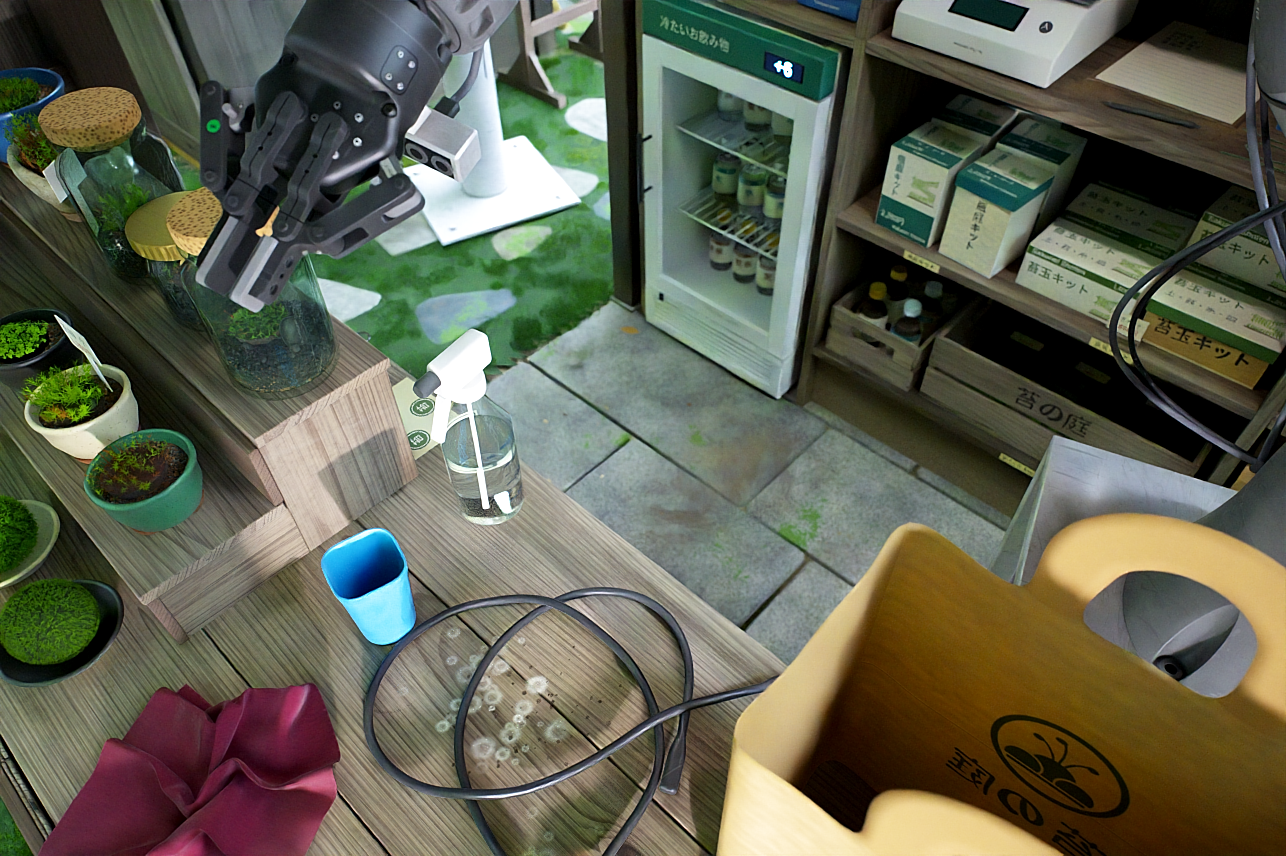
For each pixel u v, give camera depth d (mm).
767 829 451
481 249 2616
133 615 831
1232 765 441
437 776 726
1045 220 1687
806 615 1777
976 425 1846
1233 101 1337
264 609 834
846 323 1932
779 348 2046
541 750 740
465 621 824
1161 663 788
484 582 852
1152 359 1471
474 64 551
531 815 704
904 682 599
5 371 852
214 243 450
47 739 750
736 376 2243
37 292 1023
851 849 396
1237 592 381
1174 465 1573
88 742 748
